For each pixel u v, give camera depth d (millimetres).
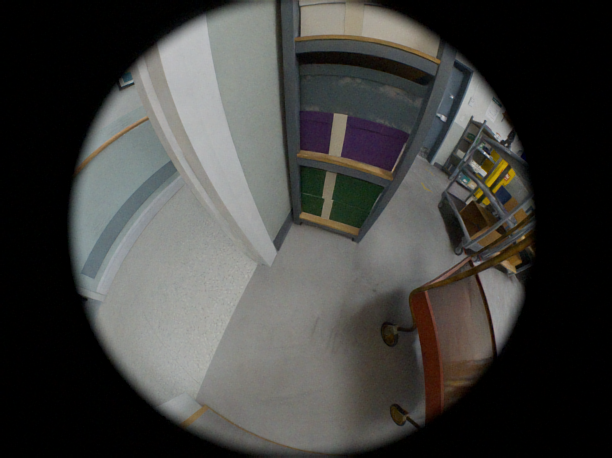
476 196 1159
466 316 157
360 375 296
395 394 189
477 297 175
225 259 631
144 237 688
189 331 374
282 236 687
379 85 171
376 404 179
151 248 631
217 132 154
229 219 294
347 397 233
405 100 171
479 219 495
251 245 409
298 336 426
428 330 186
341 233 683
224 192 224
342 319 465
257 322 456
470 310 162
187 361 272
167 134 102
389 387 225
